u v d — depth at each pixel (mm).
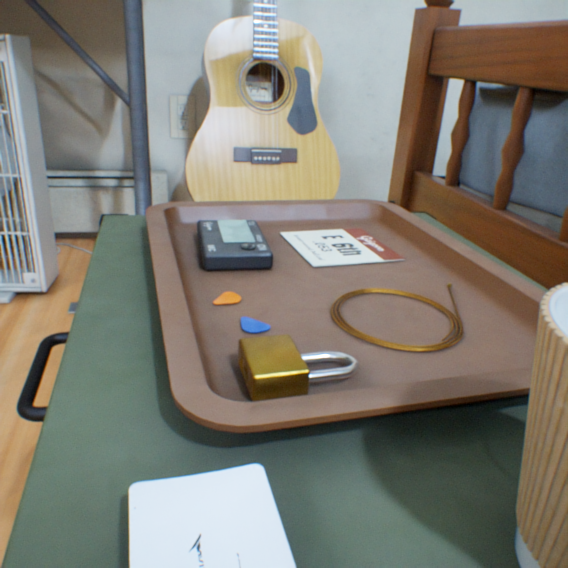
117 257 498
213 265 468
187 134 1492
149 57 1394
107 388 310
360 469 261
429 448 278
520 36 695
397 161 1039
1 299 1129
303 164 1285
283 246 545
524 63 689
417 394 280
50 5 1297
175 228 571
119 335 366
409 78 976
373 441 281
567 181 703
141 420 285
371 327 393
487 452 278
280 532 201
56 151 1438
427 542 224
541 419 185
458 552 220
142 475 249
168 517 205
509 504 246
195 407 259
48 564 204
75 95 1392
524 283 433
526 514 204
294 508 236
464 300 448
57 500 233
